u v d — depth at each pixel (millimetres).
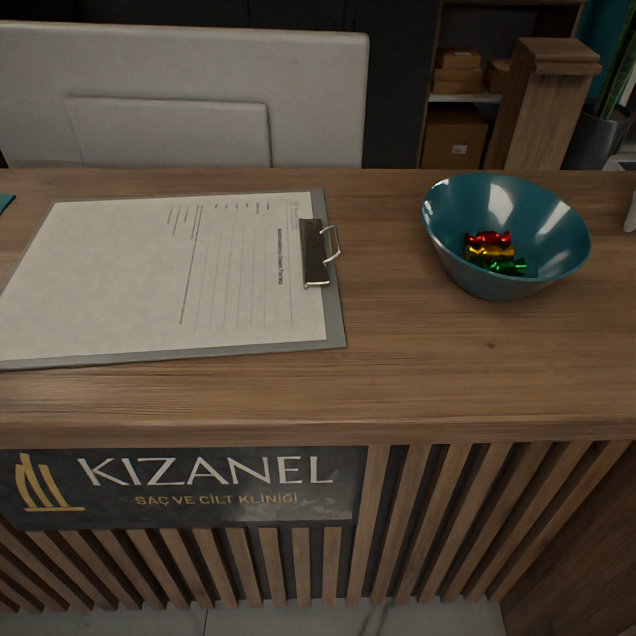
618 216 499
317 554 934
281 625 1149
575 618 839
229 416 318
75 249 437
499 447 641
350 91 557
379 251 448
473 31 2446
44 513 733
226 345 358
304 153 611
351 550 916
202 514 748
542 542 869
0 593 1009
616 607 724
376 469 671
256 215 480
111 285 403
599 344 370
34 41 538
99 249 437
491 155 2367
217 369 346
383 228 475
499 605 1186
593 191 534
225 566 927
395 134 2350
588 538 798
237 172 548
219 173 546
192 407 323
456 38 2466
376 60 2119
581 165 2629
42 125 604
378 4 1973
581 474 711
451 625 1154
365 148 2396
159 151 605
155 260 427
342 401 328
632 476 687
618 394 336
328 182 536
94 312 380
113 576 929
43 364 342
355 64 537
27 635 1124
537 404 329
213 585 1040
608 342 371
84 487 681
